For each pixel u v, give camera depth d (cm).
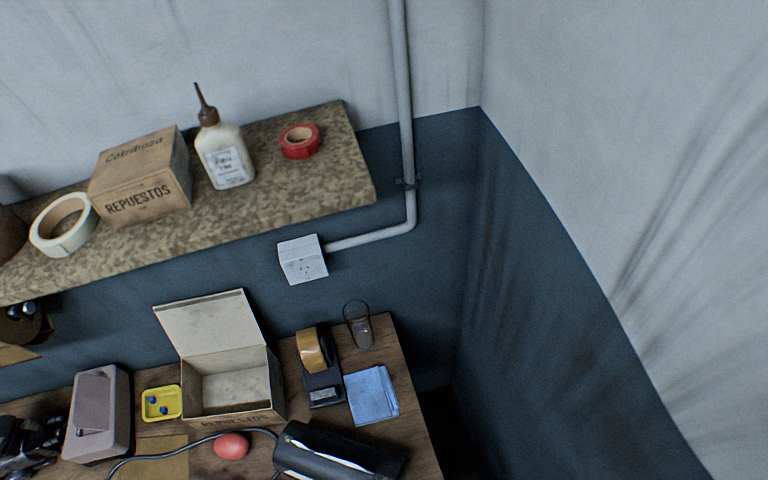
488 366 109.0
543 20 42.6
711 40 24.5
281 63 55.8
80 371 102.2
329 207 50.7
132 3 43.2
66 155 55.4
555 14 40.0
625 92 33.9
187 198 51.0
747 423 29.2
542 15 42.4
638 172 35.7
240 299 90.7
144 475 89.9
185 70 52.1
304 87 59.8
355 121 66.8
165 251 48.9
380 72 61.0
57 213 53.1
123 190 46.7
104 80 49.1
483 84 65.5
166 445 94.5
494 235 81.3
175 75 52.2
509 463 108.0
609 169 40.3
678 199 31.2
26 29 42.6
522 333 78.7
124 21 44.5
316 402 96.6
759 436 28.7
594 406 54.4
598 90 37.8
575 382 59.5
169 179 47.7
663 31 27.5
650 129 32.3
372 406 98.1
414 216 84.5
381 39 56.7
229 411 99.5
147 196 48.6
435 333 132.4
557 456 71.7
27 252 50.7
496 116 64.7
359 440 93.7
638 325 41.0
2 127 49.8
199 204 52.1
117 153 49.9
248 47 52.5
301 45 54.5
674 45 27.0
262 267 88.1
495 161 70.8
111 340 94.5
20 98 47.6
